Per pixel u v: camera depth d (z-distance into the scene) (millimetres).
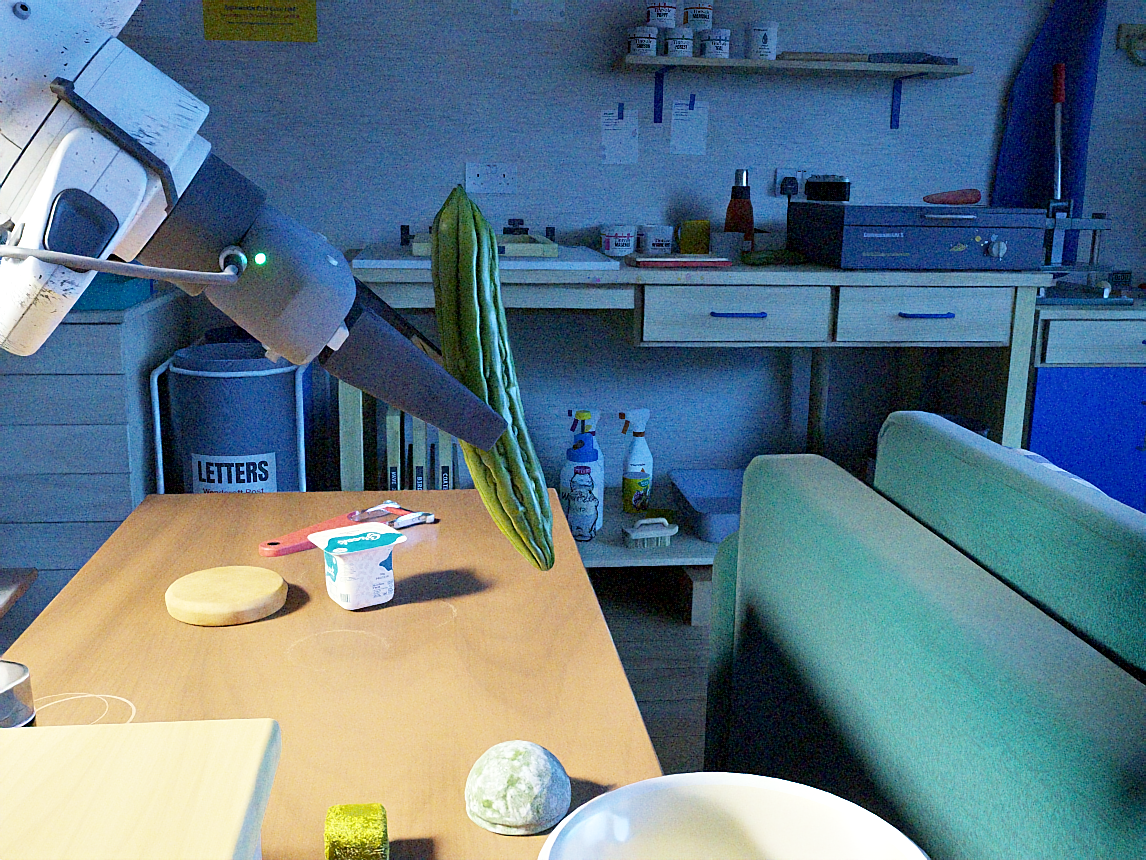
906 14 3207
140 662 754
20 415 2472
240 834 276
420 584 906
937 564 1096
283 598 848
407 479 2808
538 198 3198
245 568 884
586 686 729
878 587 1079
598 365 3322
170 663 753
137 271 420
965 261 2676
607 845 205
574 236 3233
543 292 2570
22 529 2526
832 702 1175
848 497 1325
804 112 3233
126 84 444
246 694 710
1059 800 750
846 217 2620
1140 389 2898
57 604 852
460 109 3121
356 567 836
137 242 466
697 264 2652
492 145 3152
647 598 3026
